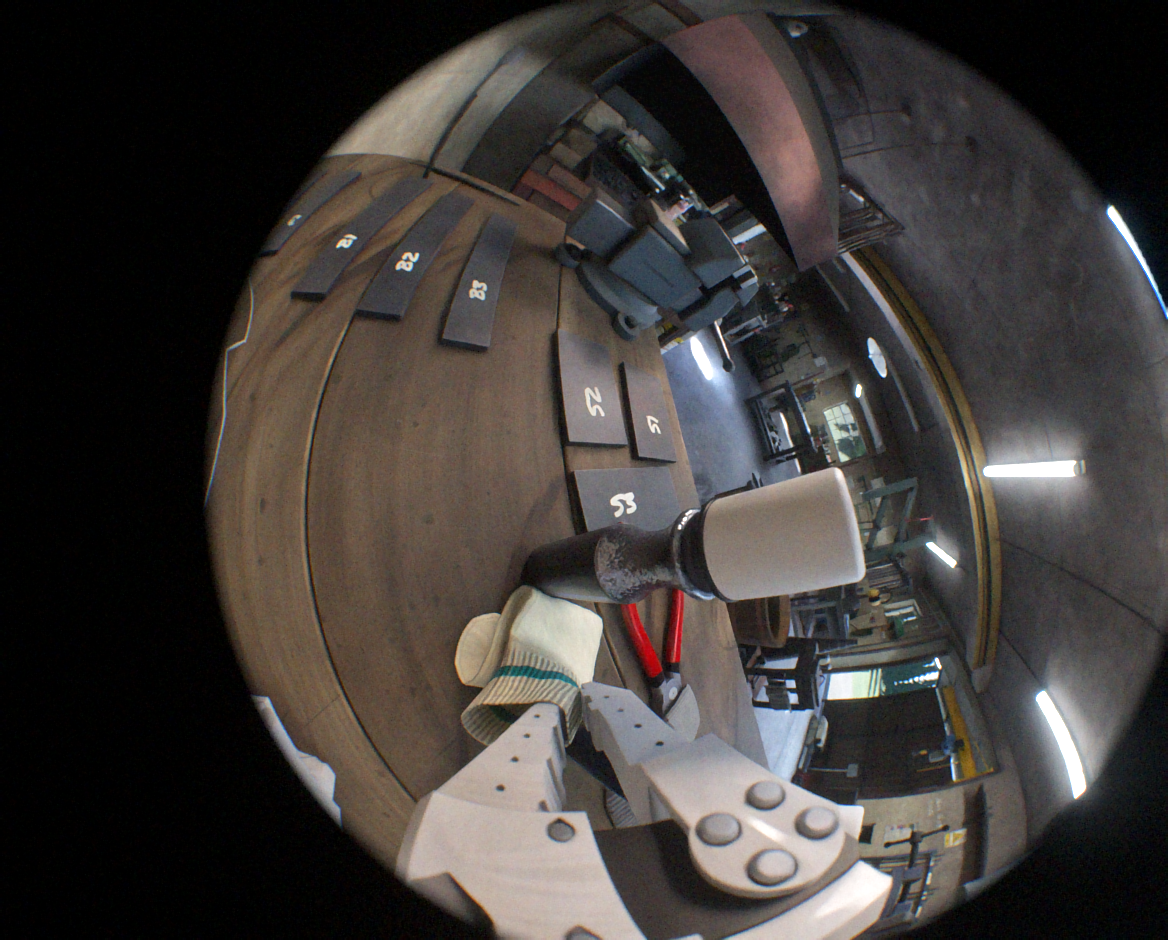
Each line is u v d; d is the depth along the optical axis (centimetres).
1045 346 38.8
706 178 109.4
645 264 21.5
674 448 27.3
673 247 20.8
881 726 222.1
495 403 12.6
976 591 142.1
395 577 5.8
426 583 7.1
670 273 23.7
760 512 5.2
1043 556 66.9
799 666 128.5
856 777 162.7
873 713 273.1
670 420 29.8
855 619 421.4
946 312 122.5
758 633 137.4
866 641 336.5
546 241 17.9
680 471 28.5
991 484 137.5
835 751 229.9
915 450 342.9
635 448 22.4
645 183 94.2
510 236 13.1
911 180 54.1
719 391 315.0
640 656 15.3
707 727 18.5
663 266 22.4
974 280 70.8
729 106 17.6
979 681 115.2
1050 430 54.1
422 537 7.5
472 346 11.1
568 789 7.0
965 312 98.7
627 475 20.3
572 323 19.7
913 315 167.0
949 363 153.9
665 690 15.3
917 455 339.4
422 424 8.4
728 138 79.2
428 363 8.6
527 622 9.4
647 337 30.8
